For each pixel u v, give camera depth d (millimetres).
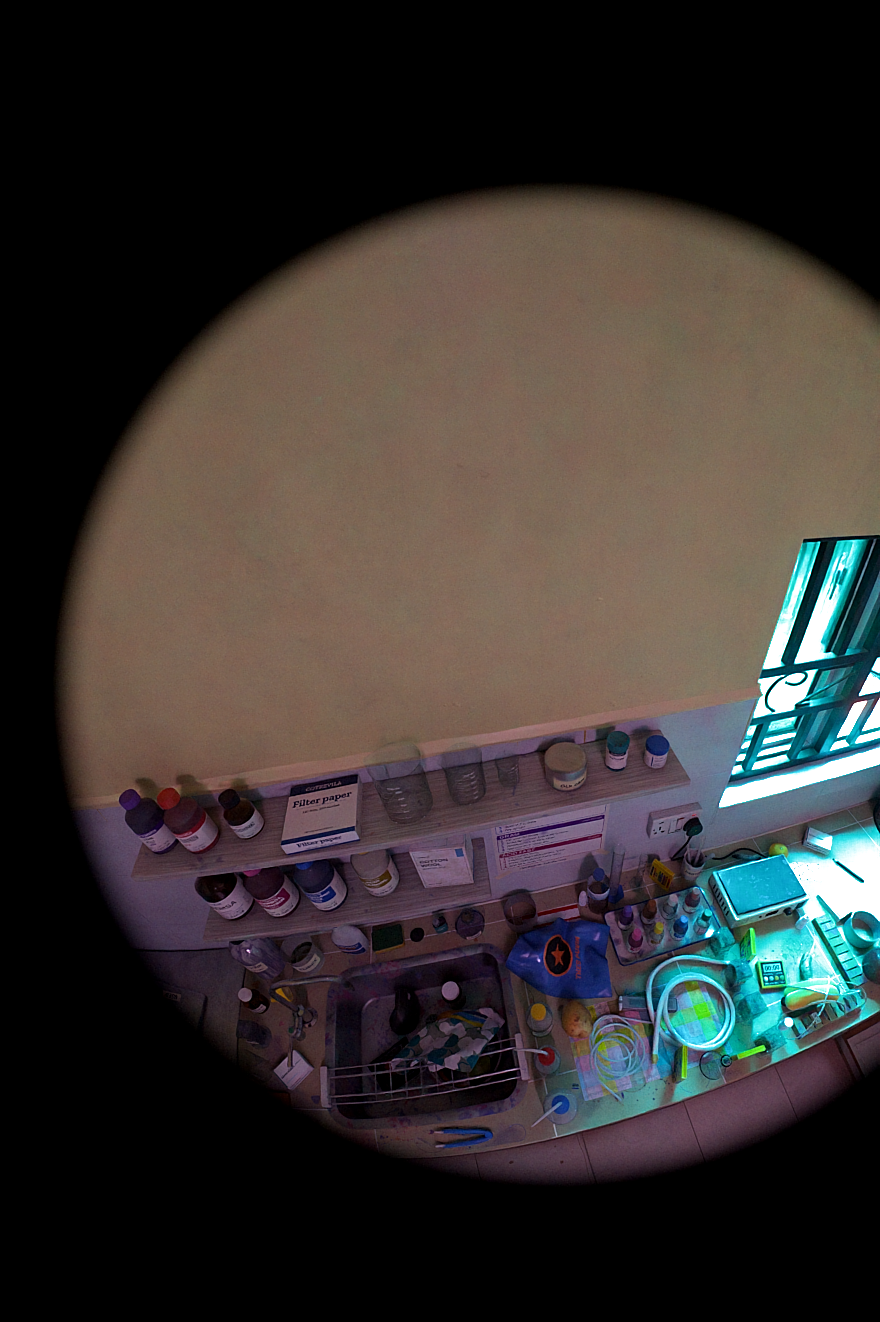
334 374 459
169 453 454
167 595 555
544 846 1134
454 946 1146
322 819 741
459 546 623
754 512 696
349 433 503
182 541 520
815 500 709
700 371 549
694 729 987
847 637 1042
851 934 1100
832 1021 935
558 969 1088
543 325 480
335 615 640
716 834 1331
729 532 709
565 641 767
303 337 427
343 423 494
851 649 1103
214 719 692
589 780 844
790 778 1311
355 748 805
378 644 686
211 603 580
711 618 816
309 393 464
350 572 607
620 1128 1376
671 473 629
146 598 549
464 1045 931
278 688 690
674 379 549
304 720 740
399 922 1195
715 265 468
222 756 742
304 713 732
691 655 860
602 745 916
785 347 547
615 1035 971
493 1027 995
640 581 728
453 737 845
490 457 561
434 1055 915
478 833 1036
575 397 539
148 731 672
